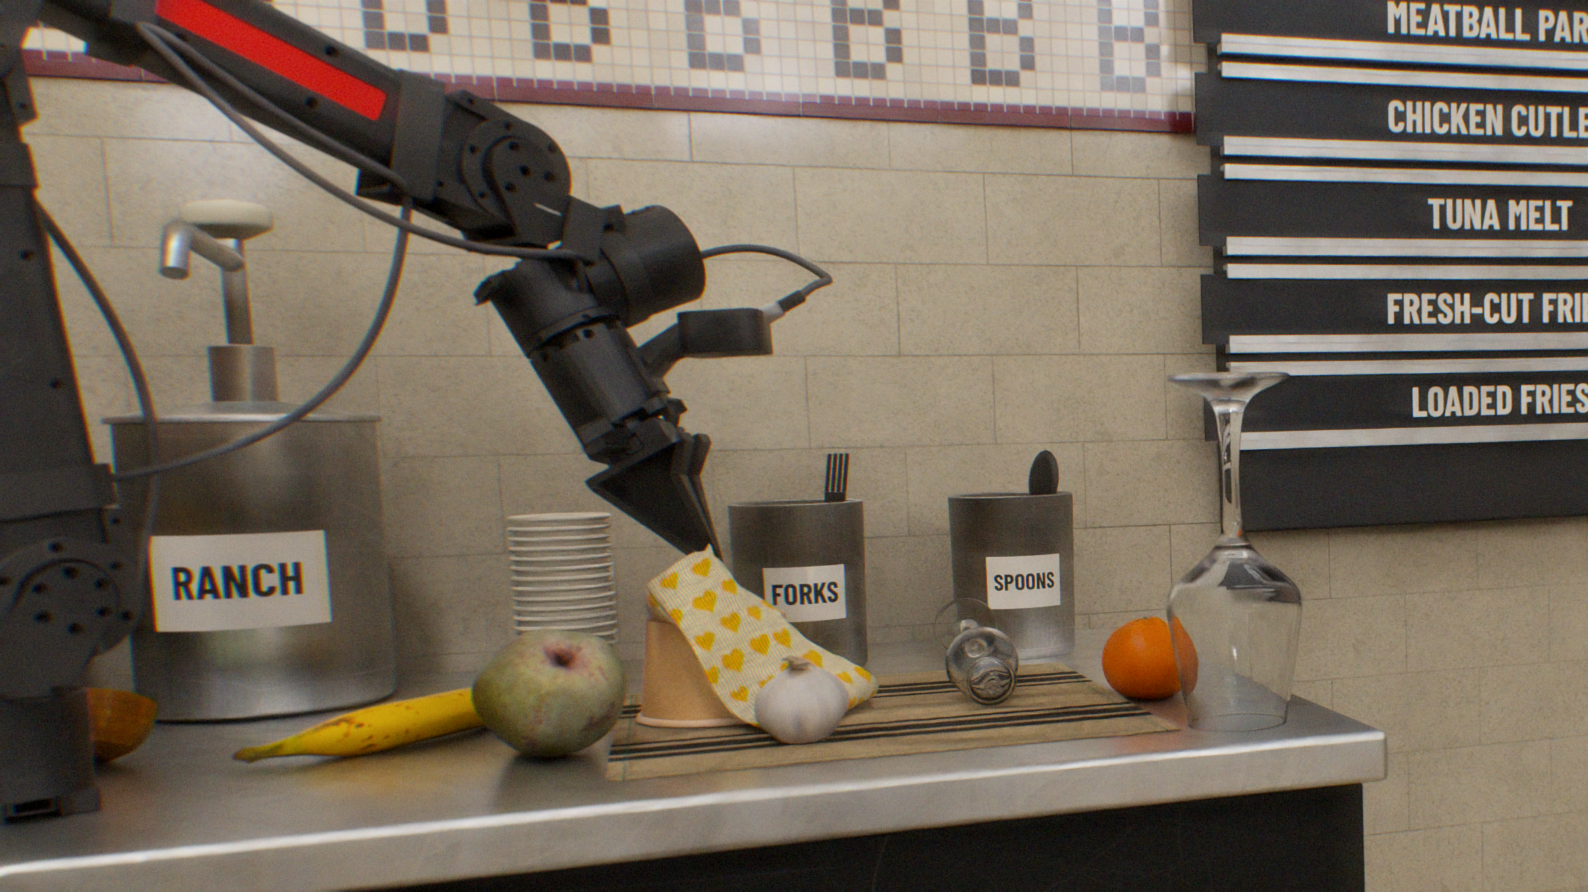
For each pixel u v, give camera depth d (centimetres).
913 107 138.3
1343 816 96.6
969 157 140.4
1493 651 160.6
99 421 121.8
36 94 119.3
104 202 121.0
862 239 138.0
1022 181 142.0
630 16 130.8
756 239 135.3
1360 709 156.4
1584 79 153.3
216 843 76.3
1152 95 144.9
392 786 87.2
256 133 83.2
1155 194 146.0
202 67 84.3
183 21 85.3
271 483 108.3
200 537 107.1
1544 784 163.6
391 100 92.1
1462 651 159.5
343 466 111.8
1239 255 144.2
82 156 120.4
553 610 117.6
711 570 101.3
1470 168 151.7
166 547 107.2
